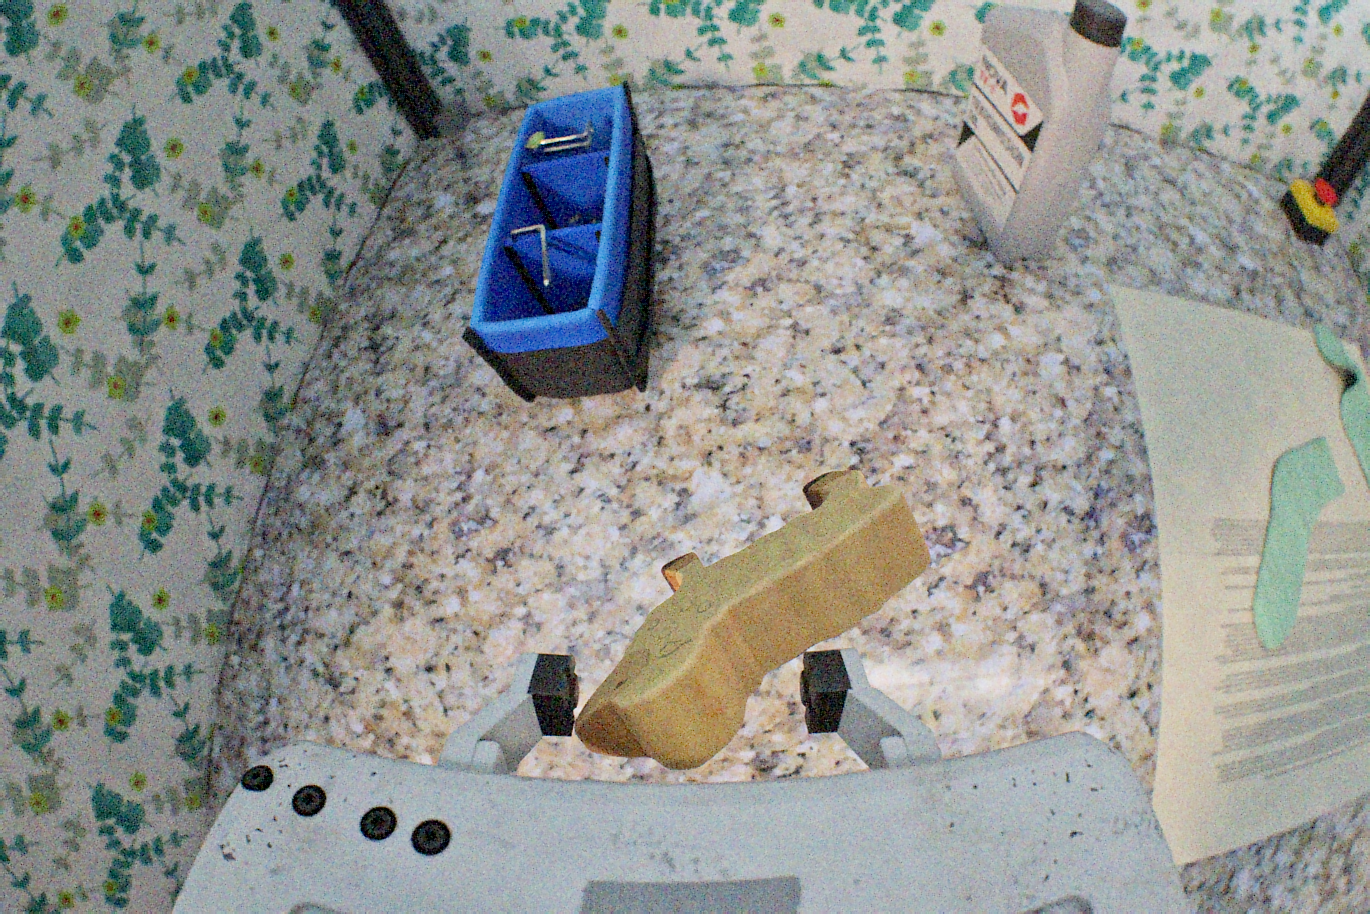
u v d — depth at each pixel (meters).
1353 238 0.341
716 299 0.493
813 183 0.529
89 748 0.271
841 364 0.447
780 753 0.345
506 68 0.626
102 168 0.274
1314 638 0.254
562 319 0.351
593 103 0.462
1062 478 0.374
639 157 0.467
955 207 0.489
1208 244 0.418
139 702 0.336
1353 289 0.345
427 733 0.390
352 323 0.579
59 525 0.276
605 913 0.072
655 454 0.447
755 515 0.413
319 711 0.411
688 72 0.613
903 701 0.342
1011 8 0.306
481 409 0.495
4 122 0.165
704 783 0.098
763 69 0.593
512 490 0.458
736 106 0.600
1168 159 0.471
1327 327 0.344
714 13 0.526
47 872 0.175
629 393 0.472
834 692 0.128
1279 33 0.255
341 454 0.510
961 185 0.486
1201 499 0.336
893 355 0.441
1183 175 0.458
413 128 0.681
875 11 0.481
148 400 0.368
